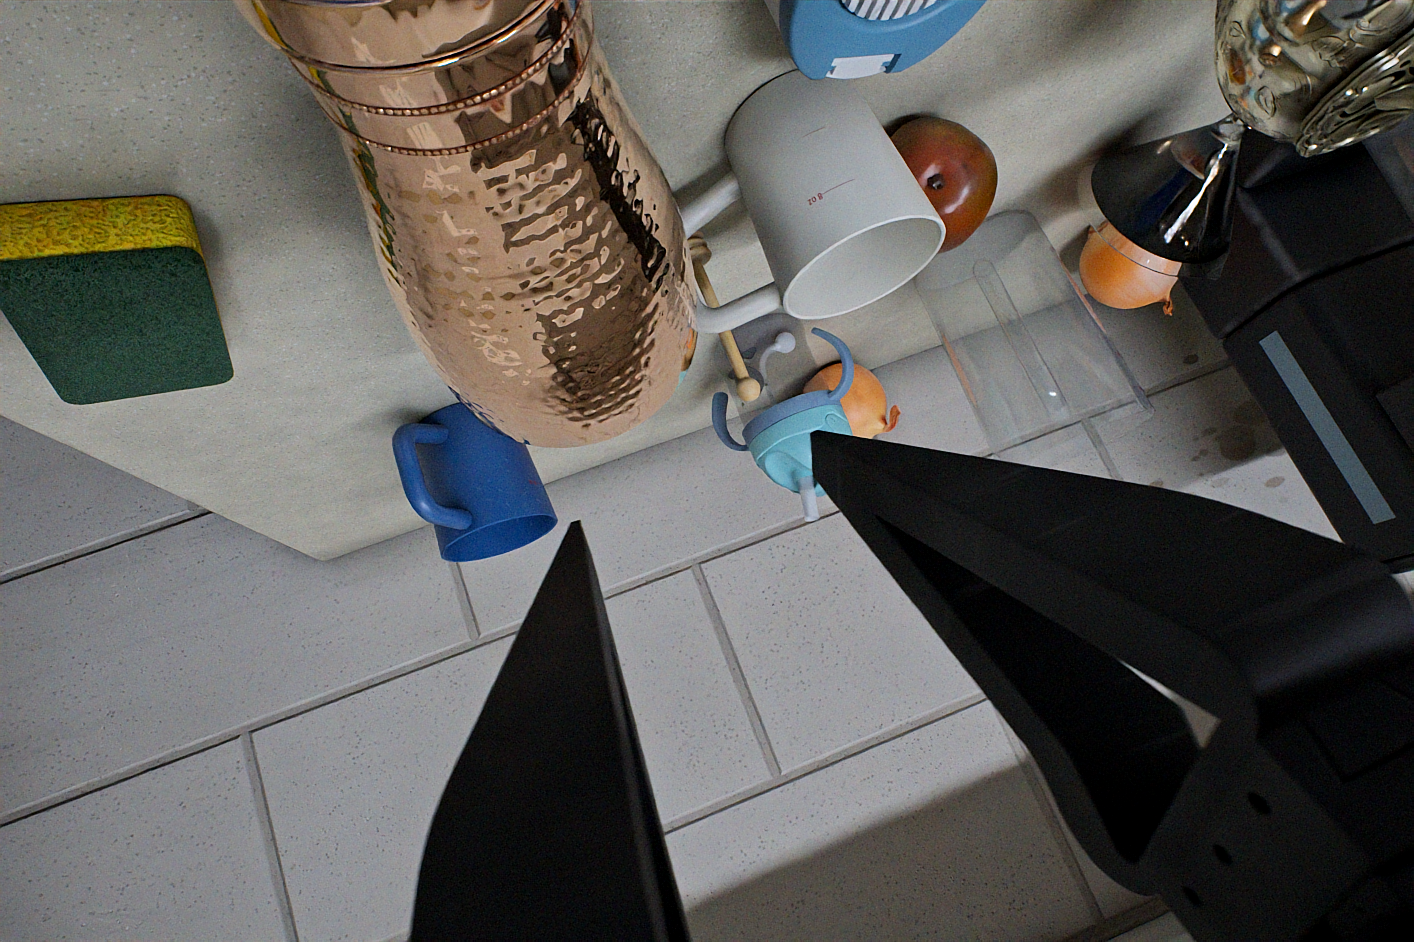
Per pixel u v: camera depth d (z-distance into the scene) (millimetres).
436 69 197
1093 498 100
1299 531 85
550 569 119
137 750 708
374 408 528
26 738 708
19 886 676
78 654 729
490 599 755
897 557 128
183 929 671
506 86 213
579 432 356
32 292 292
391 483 647
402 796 705
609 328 303
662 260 307
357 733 718
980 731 737
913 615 765
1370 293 620
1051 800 723
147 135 289
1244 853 84
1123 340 854
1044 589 96
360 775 709
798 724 734
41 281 289
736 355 437
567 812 76
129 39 256
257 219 344
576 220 263
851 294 427
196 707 720
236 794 701
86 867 681
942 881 701
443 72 202
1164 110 552
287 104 299
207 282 321
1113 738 109
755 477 797
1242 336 687
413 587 756
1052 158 556
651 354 332
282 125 306
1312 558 81
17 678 721
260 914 676
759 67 371
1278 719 76
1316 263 626
